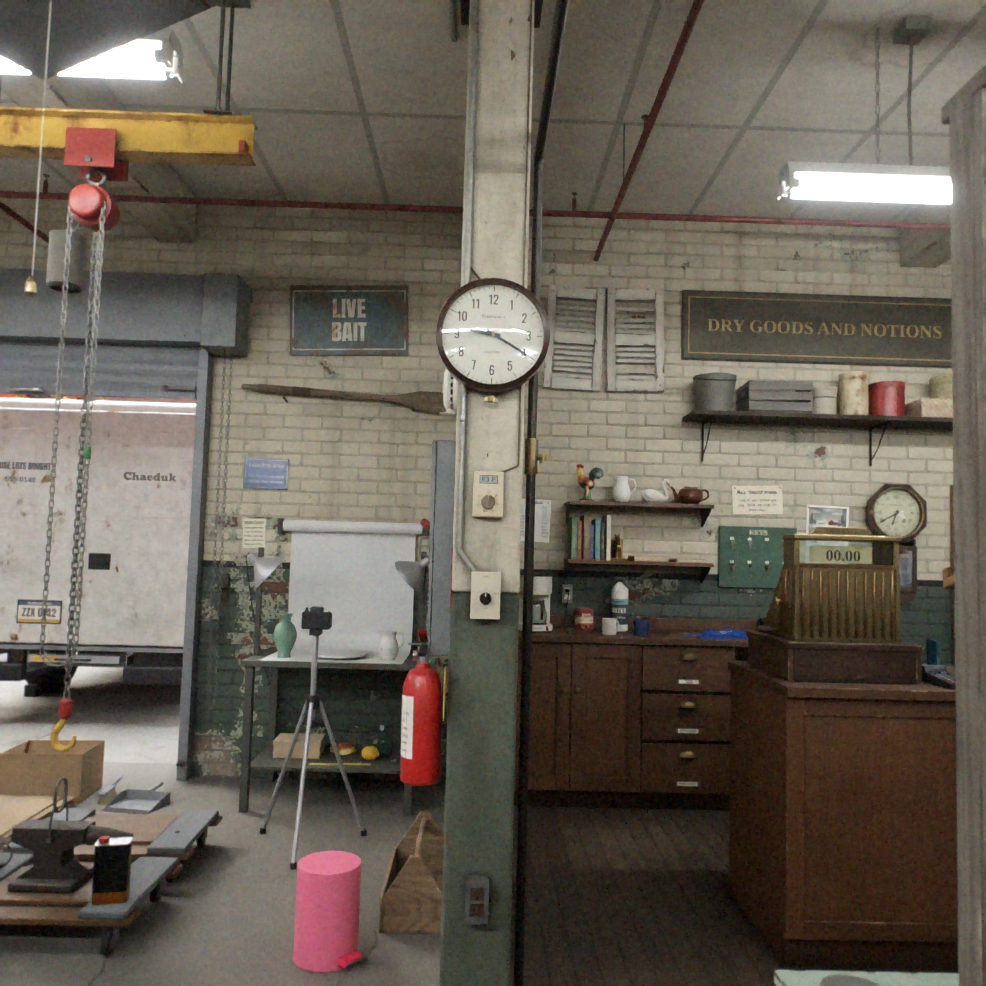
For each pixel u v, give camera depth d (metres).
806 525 4.740
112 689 7.209
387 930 2.784
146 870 2.914
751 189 4.503
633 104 3.688
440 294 4.800
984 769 0.723
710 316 4.806
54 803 2.785
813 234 4.867
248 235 4.802
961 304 0.778
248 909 2.933
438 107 3.758
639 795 4.231
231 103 3.773
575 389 4.736
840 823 2.660
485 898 2.017
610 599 4.696
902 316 4.826
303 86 3.617
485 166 2.187
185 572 5.848
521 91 2.202
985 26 3.087
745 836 3.036
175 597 5.835
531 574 2.224
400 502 4.713
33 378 4.646
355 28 3.203
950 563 4.747
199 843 3.497
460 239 4.827
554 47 1.792
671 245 4.846
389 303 4.777
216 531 4.684
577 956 2.657
